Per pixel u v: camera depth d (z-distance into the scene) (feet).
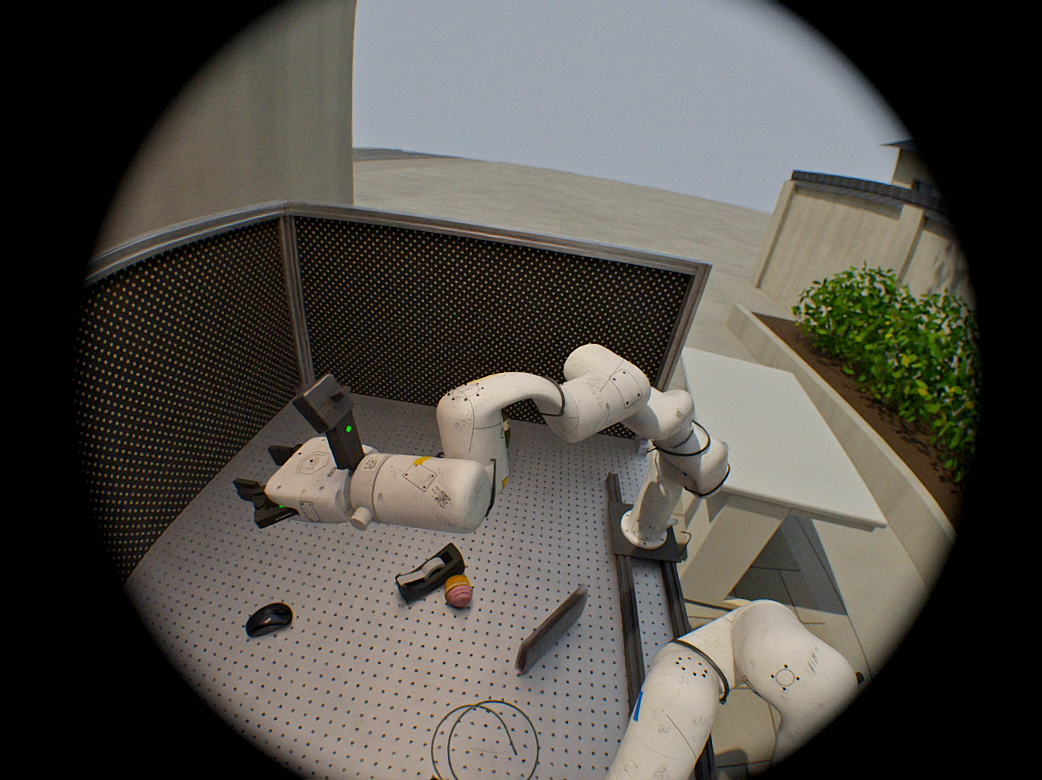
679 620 2.789
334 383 1.269
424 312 4.211
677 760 1.119
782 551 6.515
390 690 2.231
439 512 1.230
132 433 2.433
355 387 4.786
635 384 1.873
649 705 1.230
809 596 5.746
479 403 1.401
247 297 3.498
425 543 3.200
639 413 2.163
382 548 3.096
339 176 5.935
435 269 3.964
